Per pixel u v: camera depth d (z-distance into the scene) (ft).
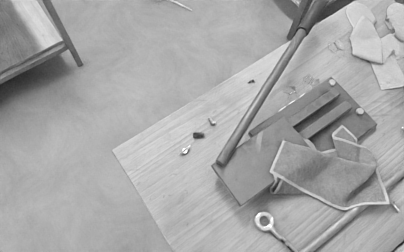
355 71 2.721
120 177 5.338
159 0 6.755
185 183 2.321
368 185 2.340
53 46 5.509
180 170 2.356
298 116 2.428
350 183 2.280
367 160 2.360
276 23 6.626
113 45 6.304
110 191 5.249
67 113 5.738
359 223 2.257
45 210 5.110
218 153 2.414
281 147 2.249
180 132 2.468
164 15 6.616
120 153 2.391
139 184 2.309
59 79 5.987
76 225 5.040
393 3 3.006
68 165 5.389
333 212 2.280
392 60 2.756
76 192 5.228
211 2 6.779
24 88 5.896
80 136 5.585
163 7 6.691
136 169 2.350
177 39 6.407
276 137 2.306
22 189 5.221
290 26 6.607
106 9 6.623
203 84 6.046
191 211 2.250
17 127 5.612
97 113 5.756
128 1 6.719
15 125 5.625
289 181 2.211
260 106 2.347
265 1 6.831
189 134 2.464
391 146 2.479
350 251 2.187
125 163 2.364
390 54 2.775
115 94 5.909
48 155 5.443
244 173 2.199
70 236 4.978
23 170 5.336
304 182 2.299
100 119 5.715
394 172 2.403
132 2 6.712
